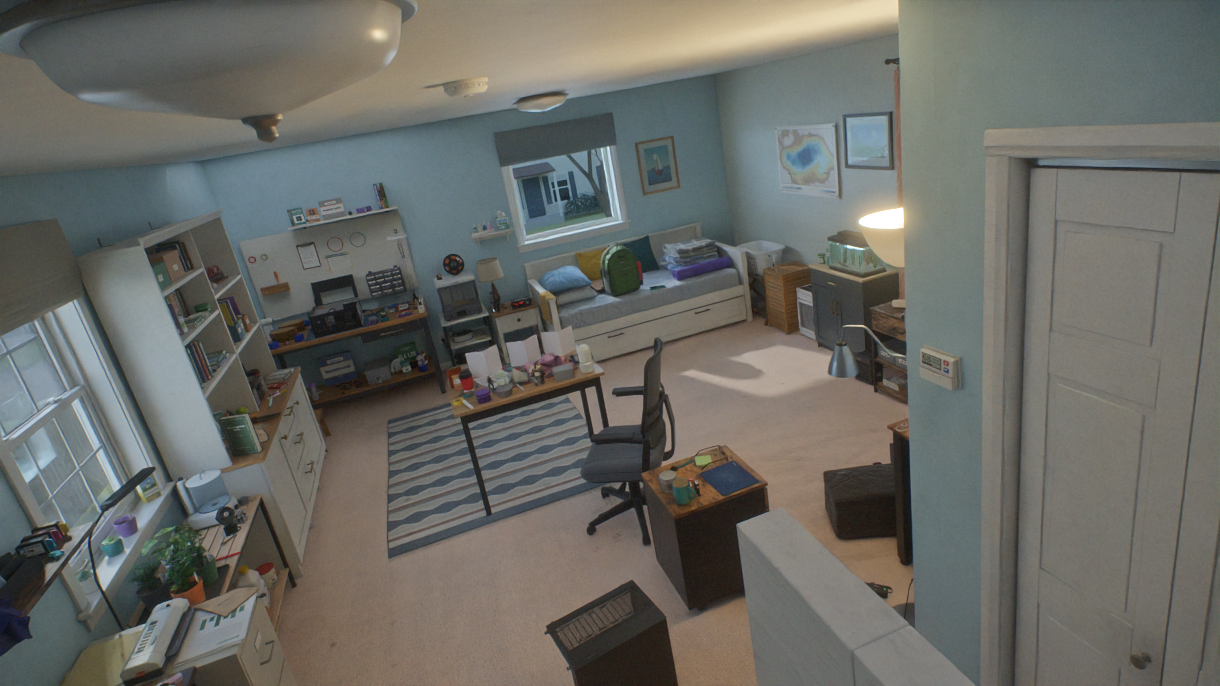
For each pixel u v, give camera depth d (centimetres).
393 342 658.4
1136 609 153.3
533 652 301.0
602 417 420.1
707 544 294.6
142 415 340.7
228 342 413.9
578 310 610.1
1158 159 120.5
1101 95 127.1
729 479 302.9
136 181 416.5
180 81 45.2
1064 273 148.3
